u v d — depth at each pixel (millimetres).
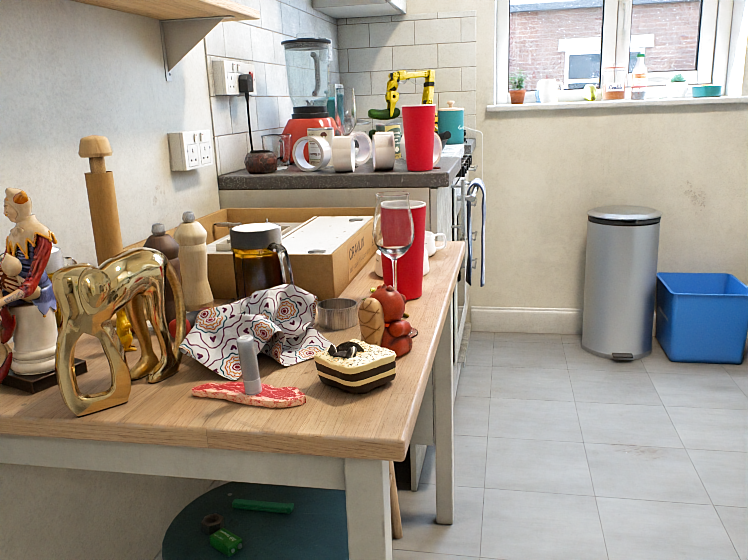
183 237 1111
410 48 2947
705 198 2876
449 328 1620
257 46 2046
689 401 2405
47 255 821
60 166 1163
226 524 1055
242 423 735
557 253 3060
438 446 1708
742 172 2822
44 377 843
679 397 2439
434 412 1843
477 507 1832
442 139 1966
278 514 1076
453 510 1771
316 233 1434
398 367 873
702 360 2728
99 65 1269
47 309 849
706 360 2725
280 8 2246
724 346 2694
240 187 1782
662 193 2905
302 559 967
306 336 958
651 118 2836
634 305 2740
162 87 1500
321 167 1813
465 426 2286
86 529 1249
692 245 2936
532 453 2097
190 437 734
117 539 1350
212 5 1301
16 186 1059
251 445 721
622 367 2725
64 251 1176
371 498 741
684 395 2454
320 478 763
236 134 1899
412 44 2941
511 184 3020
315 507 1090
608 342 2805
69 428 763
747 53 2704
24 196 793
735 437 2145
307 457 759
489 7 2847
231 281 1200
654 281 2766
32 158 1094
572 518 1769
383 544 755
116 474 1344
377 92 3024
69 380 750
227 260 1191
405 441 692
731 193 2851
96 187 1070
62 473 1179
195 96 1659
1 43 1024
